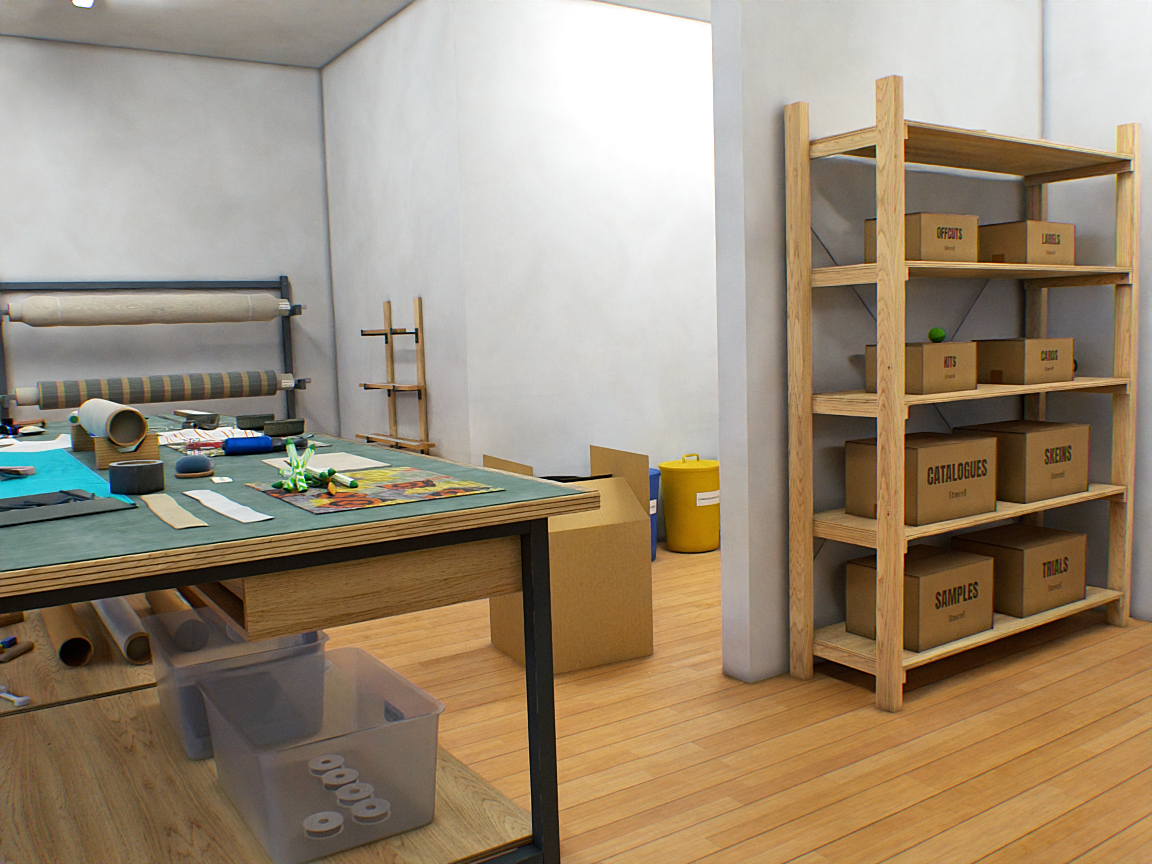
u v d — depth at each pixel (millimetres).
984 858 2168
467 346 4842
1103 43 3766
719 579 4714
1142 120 3672
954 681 3262
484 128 4804
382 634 4000
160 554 1401
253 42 5578
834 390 3434
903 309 2904
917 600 3125
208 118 5855
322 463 2313
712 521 5283
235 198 5978
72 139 5461
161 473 1969
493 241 4877
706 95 5546
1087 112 3847
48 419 5503
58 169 5434
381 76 5427
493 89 4815
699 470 5194
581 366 5216
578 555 3472
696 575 4806
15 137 5305
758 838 2298
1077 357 3976
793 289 3215
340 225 6135
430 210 5048
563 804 2501
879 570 3015
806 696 3181
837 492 3481
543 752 1873
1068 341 3552
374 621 4188
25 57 5299
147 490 1937
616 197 5260
